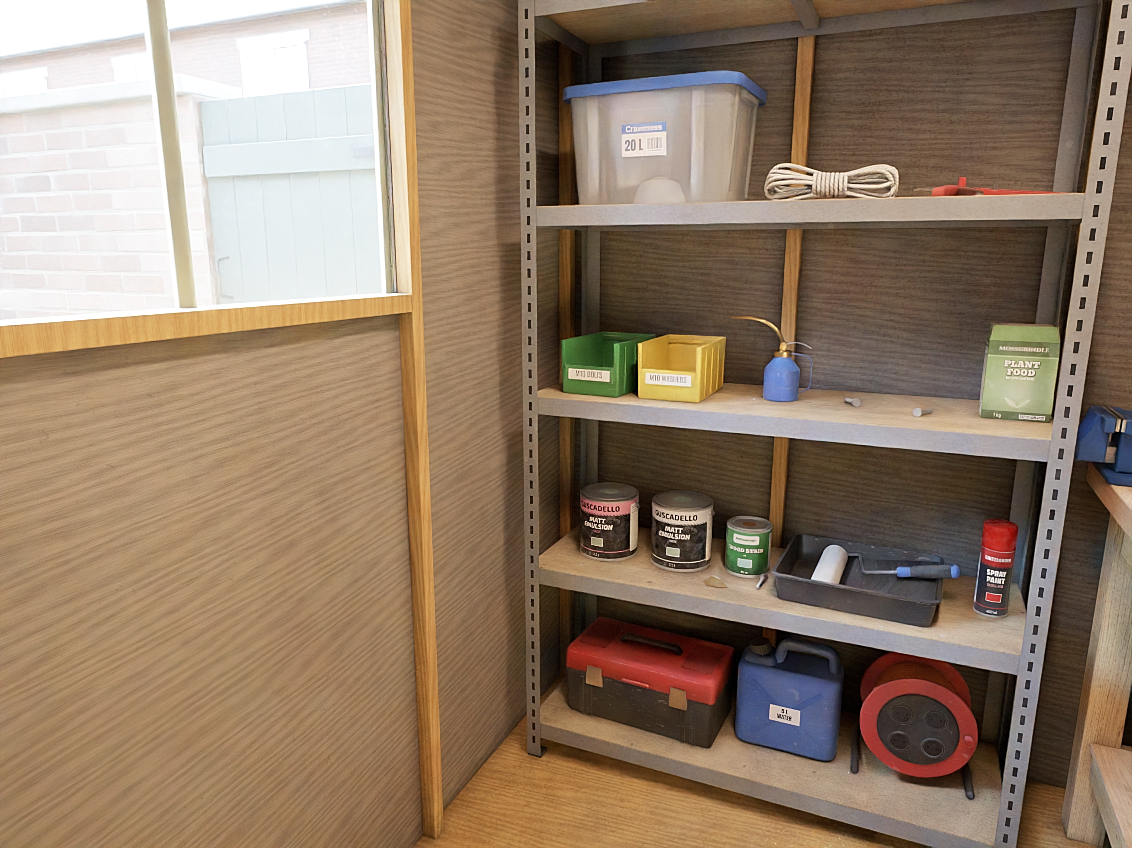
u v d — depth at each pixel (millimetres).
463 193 1628
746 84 1540
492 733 1978
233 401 1119
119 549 975
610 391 1755
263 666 1221
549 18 1718
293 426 1234
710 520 1846
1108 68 1229
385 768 1554
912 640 1534
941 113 1691
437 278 1568
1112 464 1500
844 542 1859
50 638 904
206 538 1097
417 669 1617
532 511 1832
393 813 1595
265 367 1169
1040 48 1596
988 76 1642
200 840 1136
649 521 2172
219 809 1164
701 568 1848
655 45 1869
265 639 1220
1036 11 1554
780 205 1473
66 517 909
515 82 1788
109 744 986
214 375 1085
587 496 1903
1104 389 1669
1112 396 1666
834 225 1786
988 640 1515
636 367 1832
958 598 1700
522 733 2072
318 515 1306
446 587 1707
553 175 2013
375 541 1457
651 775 1907
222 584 1131
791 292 1861
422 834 1707
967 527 1837
